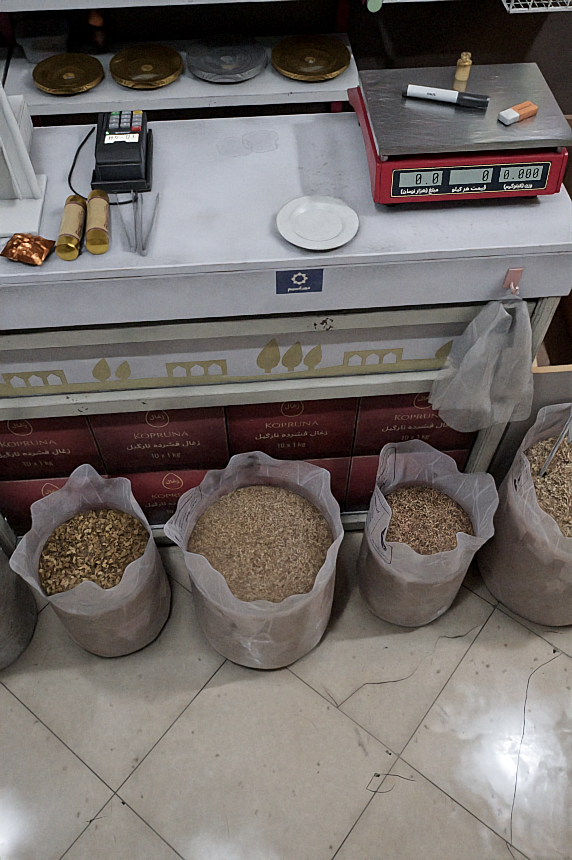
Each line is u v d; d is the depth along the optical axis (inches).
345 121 52.88
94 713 65.87
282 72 71.08
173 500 69.91
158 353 52.36
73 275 44.09
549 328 70.49
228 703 66.36
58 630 70.26
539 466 64.23
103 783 62.56
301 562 59.23
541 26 79.03
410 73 47.71
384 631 70.19
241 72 70.12
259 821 60.90
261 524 60.85
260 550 59.38
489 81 47.15
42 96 70.01
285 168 49.71
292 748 64.16
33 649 69.21
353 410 60.40
